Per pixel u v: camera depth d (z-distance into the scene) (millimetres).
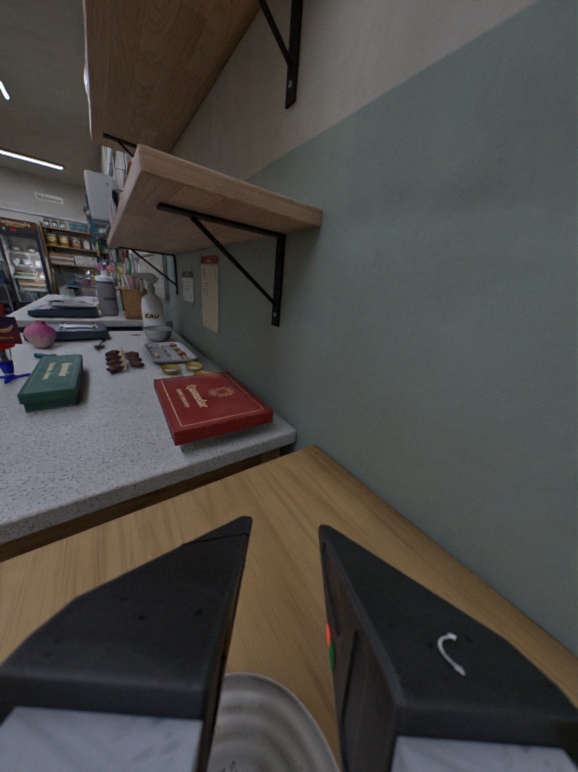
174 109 635
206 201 280
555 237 173
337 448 384
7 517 249
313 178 346
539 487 198
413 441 280
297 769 79
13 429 380
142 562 222
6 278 5141
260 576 221
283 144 387
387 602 51
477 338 218
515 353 199
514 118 181
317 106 323
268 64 389
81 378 576
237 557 61
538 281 182
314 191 348
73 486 292
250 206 284
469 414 231
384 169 263
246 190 274
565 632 198
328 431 396
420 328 256
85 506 284
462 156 208
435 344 247
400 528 281
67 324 937
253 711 89
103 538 239
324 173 329
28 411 425
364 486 337
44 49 2084
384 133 258
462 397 234
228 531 75
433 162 226
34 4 1730
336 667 55
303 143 352
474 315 217
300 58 335
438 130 219
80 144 3634
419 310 254
